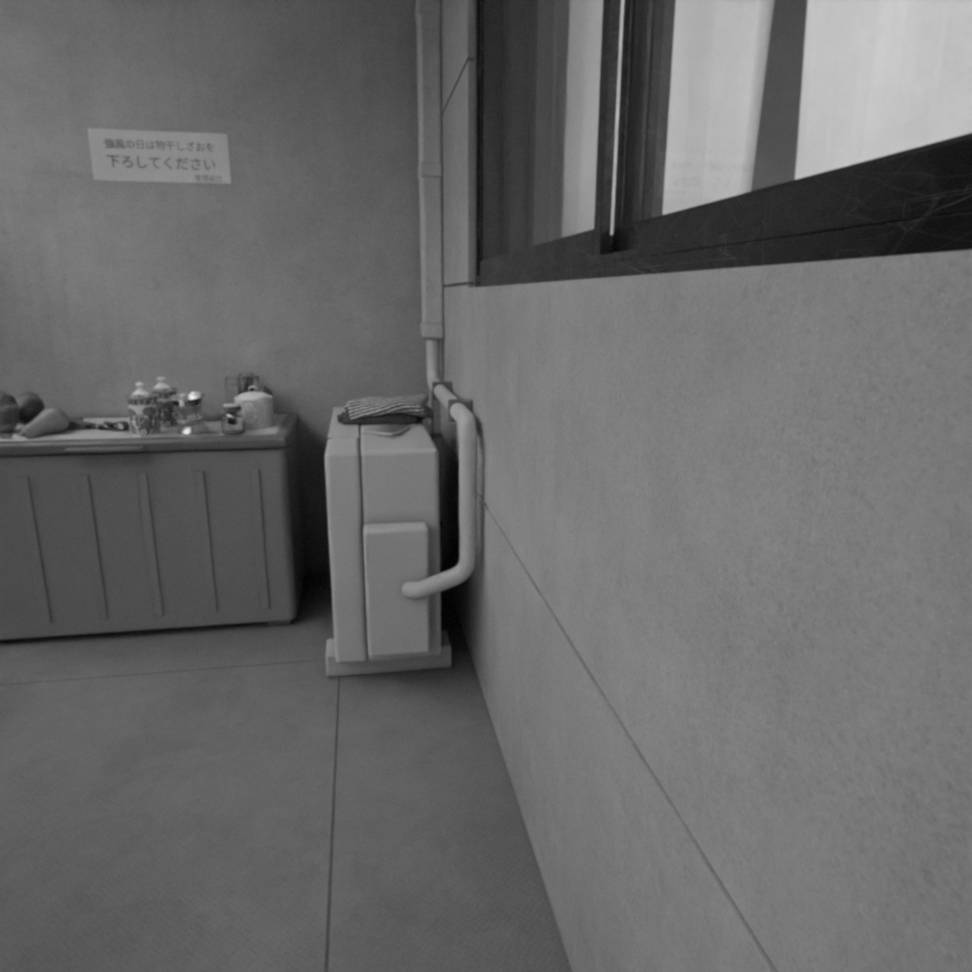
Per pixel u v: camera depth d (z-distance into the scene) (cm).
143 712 157.6
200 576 190.5
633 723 70.8
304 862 116.1
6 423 184.0
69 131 194.5
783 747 45.1
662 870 65.0
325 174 208.0
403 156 210.4
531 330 106.0
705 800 56.0
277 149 204.2
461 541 155.1
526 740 120.7
